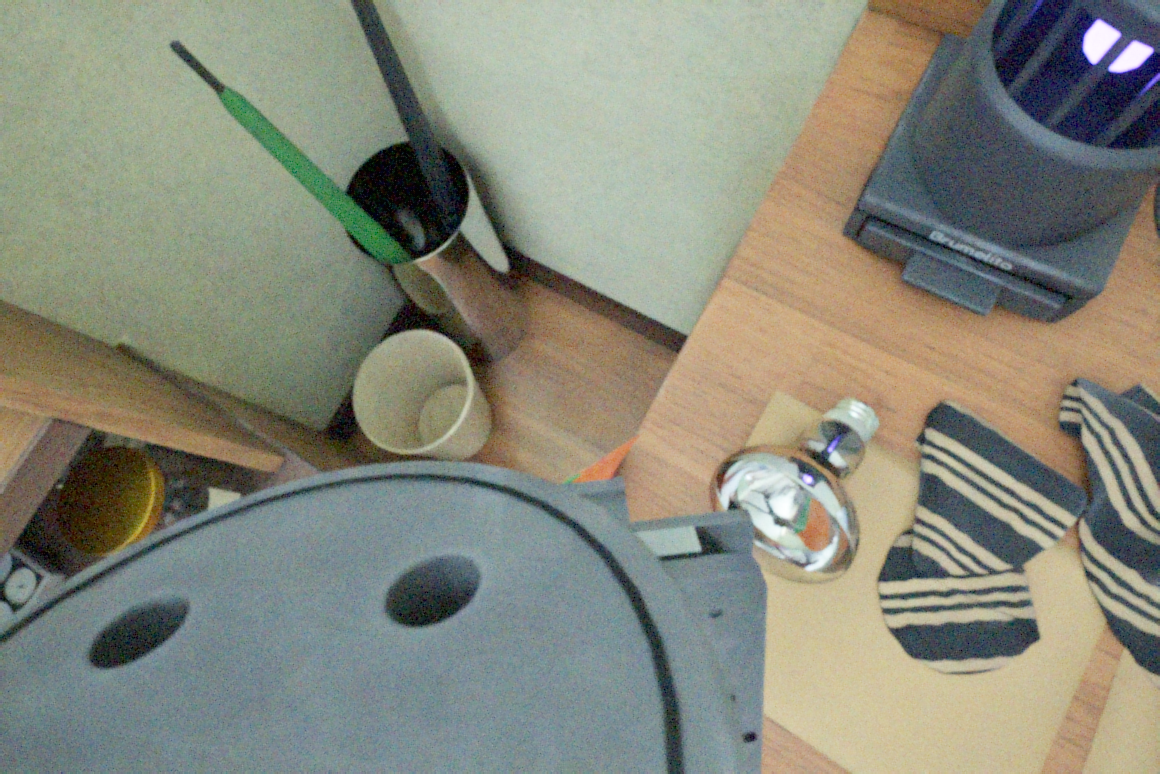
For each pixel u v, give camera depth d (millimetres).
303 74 862
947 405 365
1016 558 341
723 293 409
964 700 336
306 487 61
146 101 696
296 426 1114
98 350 695
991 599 340
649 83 658
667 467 387
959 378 377
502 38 722
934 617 345
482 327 1199
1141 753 321
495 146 968
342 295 1156
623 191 884
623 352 1350
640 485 387
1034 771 325
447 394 1376
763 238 415
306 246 1017
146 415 526
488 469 58
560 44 678
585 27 635
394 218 1114
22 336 543
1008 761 327
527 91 790
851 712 342
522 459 1323
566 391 1346
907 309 391
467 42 765
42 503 752
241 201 867
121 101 674
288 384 1135
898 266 398
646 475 388
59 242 683
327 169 981
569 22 640
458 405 1366
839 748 339
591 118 769
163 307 834
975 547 345
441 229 1220
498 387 1369
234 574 52
